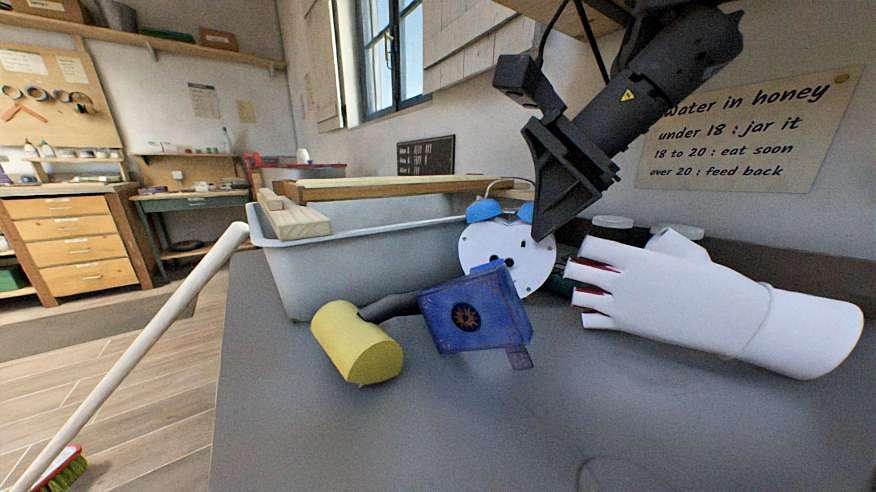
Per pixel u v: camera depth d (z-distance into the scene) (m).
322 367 0.250
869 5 0.304
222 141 2.823
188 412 1.173
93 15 2.163
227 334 0.299
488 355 0.265
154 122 2.515
